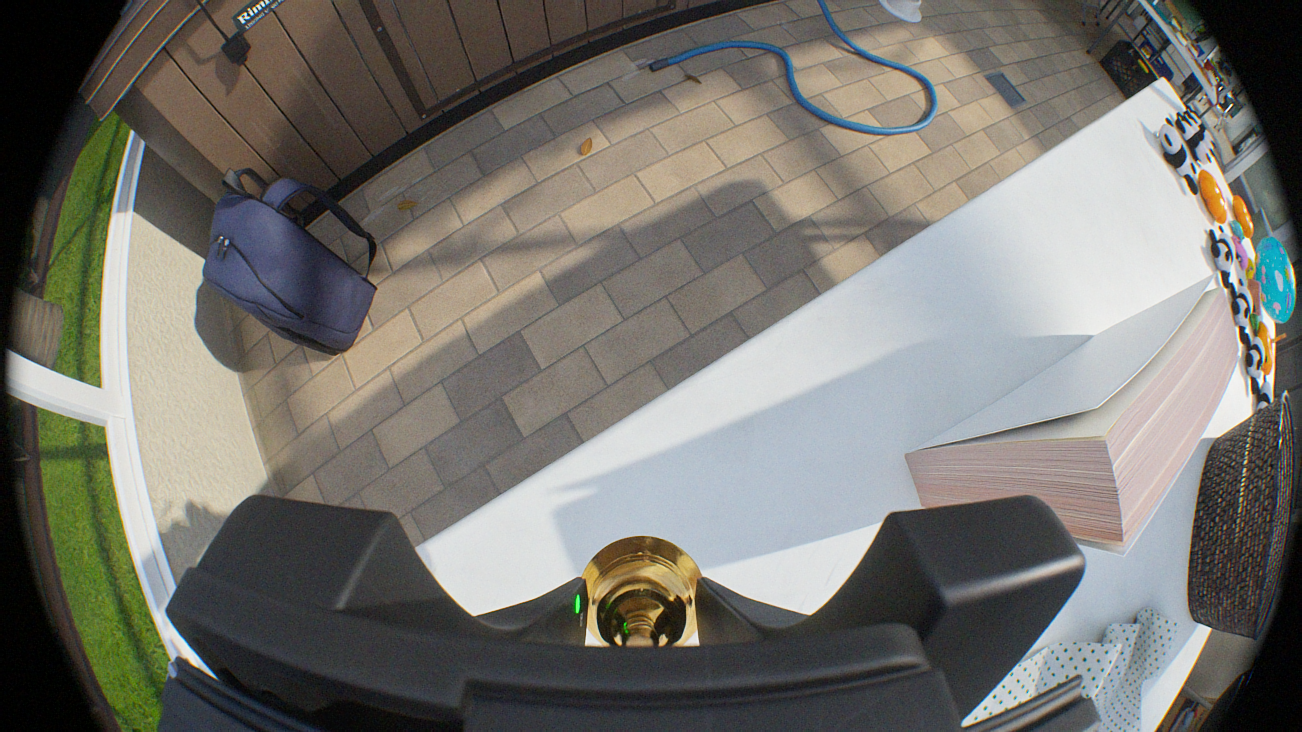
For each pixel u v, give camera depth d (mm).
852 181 1134
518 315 1039
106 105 252
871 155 1154
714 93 1167
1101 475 122
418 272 1050
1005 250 298
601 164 1113
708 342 1044
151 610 413
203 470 709
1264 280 297
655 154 1123
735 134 1143
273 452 959
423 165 1102
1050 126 1255
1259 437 173
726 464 264
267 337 1008
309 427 975
